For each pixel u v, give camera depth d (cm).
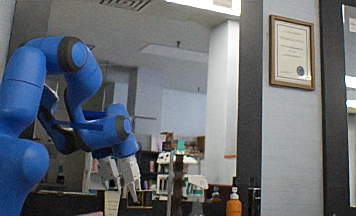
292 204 219.2
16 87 127.2
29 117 127.7
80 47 140.0
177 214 156.8
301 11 249.6
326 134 232.9
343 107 241.1
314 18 251.8
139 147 181.6
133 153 175.8
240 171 210.1
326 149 230.7
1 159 118.0
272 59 232.0
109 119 167.2
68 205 179.0
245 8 232.8
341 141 235.4
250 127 217.5
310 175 226.8
